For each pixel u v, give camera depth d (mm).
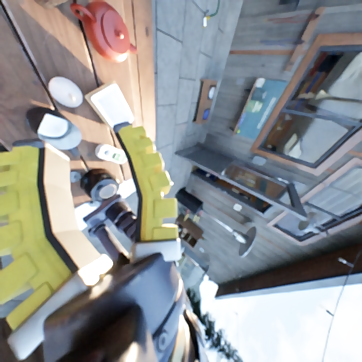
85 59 290
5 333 1010
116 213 504
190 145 2663
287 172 2029
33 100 257
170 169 2442
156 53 1116
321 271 2143
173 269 51
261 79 1604
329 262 2103
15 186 50
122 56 292
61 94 263
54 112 255
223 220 3600
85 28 248
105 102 345
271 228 2710
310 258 2464
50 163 61
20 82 235
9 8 195
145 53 660
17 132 260
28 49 226
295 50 1392
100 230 509
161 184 62
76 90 279
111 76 346
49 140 284
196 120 2157
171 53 1238
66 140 304
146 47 649
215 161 2287
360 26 1132
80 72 293
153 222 55
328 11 1190
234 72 1861
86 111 339
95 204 615
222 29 1692
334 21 1197
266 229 2800
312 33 1301
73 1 249
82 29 271
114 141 450
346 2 1122
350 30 1169
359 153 1468
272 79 1643
